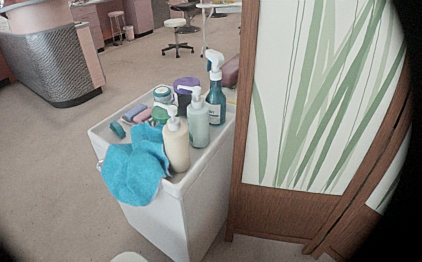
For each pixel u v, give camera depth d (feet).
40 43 5.476
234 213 2.438
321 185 1.845
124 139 2.074
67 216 3.432
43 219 3.375
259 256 2.673
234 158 1.943
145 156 1.681
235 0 8.783
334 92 1.366
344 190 1.796
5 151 5.043
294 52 1.317
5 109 7.091
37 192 3.895
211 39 12.144
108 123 2.268
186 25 14.307
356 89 1.304
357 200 1.744
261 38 1.337
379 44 1.111
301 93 1.448
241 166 1.972
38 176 4.266
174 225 1.814
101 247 2.957
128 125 2.270
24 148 5.113
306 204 2.036
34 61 5.804
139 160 1.636
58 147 5.070
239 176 2.056
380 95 1.263
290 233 2.401
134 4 12.795
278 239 2.519
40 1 4.715
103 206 3.591
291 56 1.337
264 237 2.578
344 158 1.615
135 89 7.456
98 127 2.171
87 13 10.489
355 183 1.681
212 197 2.118
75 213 3.483
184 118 2.288
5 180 4.173
